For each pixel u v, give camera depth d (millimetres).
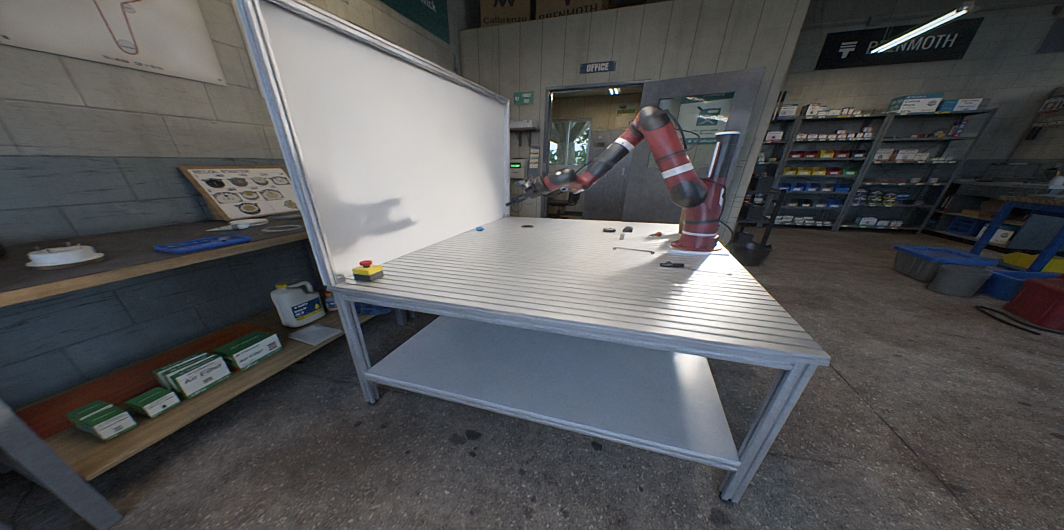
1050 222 3307
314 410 1323
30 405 1095
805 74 4425
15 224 1042
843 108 4179
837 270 3013
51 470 783
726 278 1132
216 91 1468
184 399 1120
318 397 1397
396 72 1219
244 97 1573
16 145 1021
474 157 1890
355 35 1004
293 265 1948
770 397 782
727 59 2622
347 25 969
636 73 2849
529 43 2999
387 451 1132
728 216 3120
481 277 1158
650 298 967
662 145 1224
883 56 4127
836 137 4336
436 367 1286
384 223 1294
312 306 1656
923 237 4323
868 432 1202
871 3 3967
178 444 1165
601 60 2886
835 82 4369
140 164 1281
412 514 927
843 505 946
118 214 1248
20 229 1052
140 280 1336
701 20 2567
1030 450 1123
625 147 1402
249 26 757
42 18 1024
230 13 1469
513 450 1133
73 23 1079
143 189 1301
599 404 1083
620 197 5470
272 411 1319
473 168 1901
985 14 3740
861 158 4304
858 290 2539
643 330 781
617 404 1083
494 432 1210
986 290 2449
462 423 1253
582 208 6191
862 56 4183
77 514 932
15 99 1006
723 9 2501
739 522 903
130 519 918
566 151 5895
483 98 1873
